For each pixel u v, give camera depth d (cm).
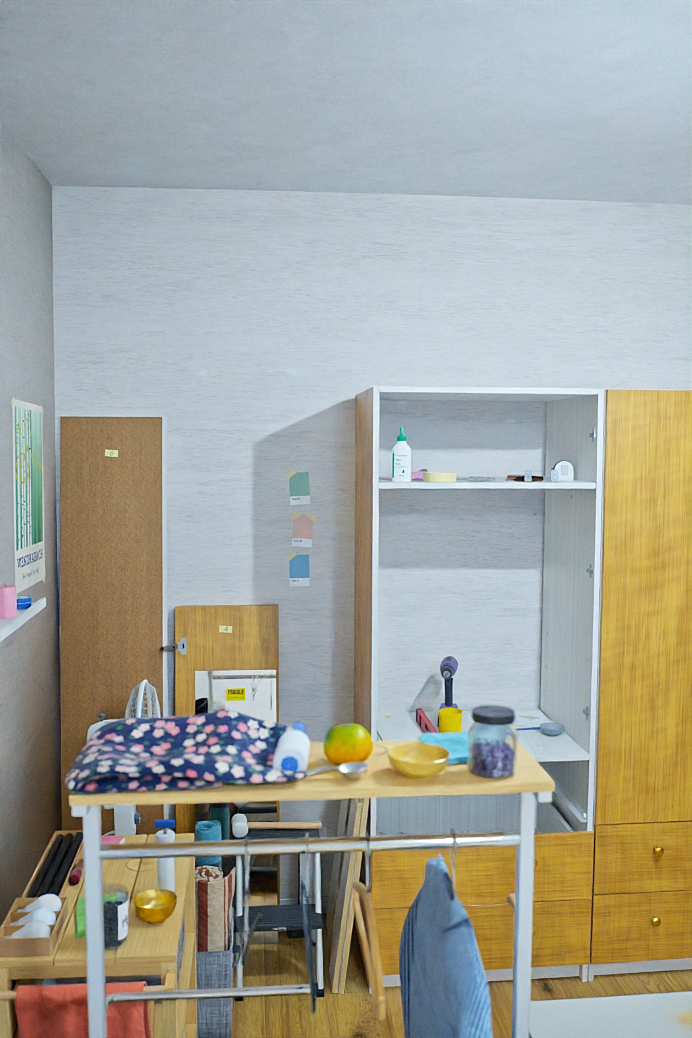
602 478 319.0
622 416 315.5
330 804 379.2
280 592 371.0
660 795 326.8
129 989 209.0
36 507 326.8
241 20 212.4
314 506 369.7
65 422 357.8
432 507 374.1
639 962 336.7
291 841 160.3
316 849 160.2
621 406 315.2
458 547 376.2
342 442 368.9
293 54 231.4
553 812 355.8
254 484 366.9
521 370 373.3
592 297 373.7
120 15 209.6
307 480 368.6
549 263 371.2
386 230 364.4
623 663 322.0
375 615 314.8
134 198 354.8
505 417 374.1
